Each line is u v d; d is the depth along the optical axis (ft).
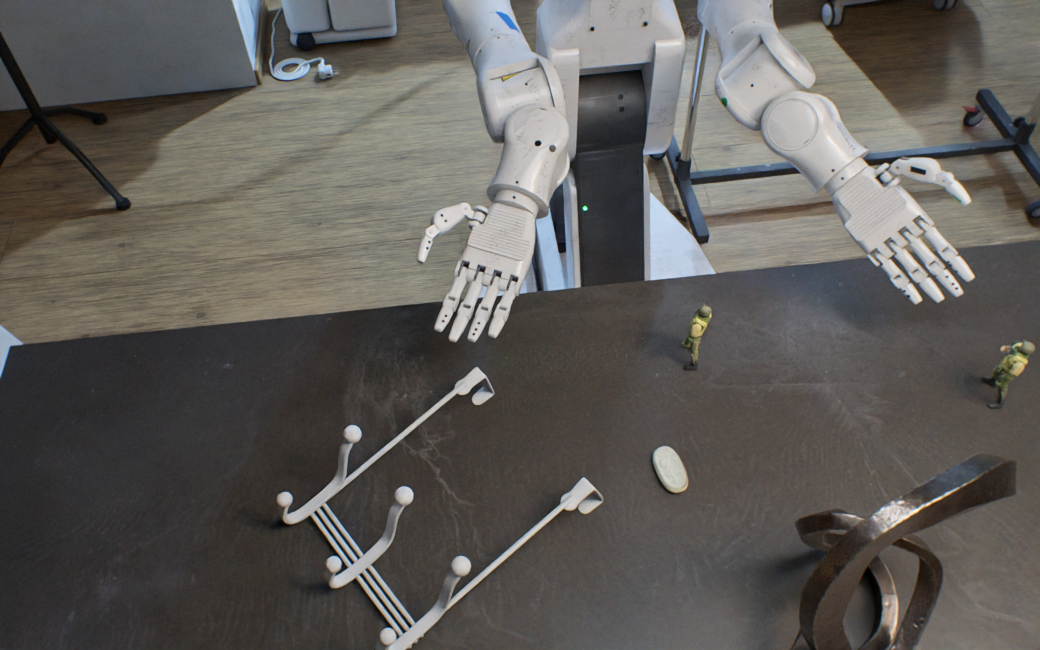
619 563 3.186
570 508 3.175
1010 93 8.722
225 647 3.044
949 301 3.880
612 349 3.778
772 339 3.783
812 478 3.371
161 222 7.988
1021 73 8.911
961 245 7.502
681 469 3.371
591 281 4.984
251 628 3.082
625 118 4.536
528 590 3.135
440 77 9.182
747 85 3.600
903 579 3.116
